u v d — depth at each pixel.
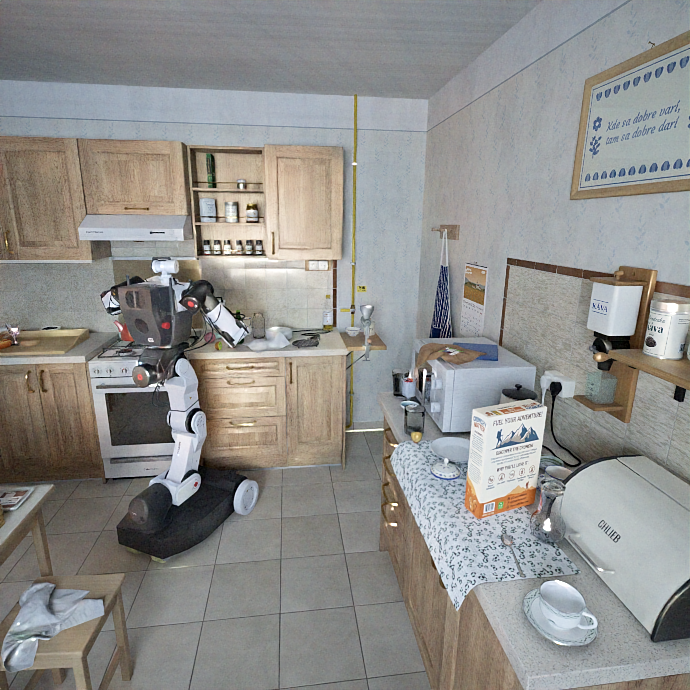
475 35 2.073
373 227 3.324
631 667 0.825
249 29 2.032
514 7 1.803
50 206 2.707
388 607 2.014
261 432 2.987
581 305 1.543
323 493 2.858
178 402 2.382
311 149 2.815
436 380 1.697
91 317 3.217
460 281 2.641
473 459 1.218
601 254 1.452
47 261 2.811
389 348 3.582
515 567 1.053
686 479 1.148
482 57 2.282
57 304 3.165
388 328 3.538
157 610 1.987
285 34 2.082
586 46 1.501
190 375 2.337
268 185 2.836
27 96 2.837
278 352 2.821
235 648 1.813
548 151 1.731
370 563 2.274
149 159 2.714
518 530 1.181
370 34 2.073
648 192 1.238
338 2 1.775
